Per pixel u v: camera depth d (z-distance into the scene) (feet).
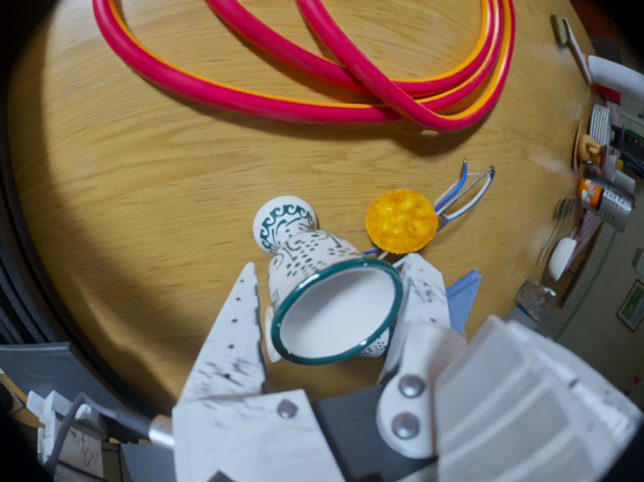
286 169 0.441
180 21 0.233
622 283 4.929
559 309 8.395
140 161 0.323
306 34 0.326
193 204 0.400
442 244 0.737
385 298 0.329
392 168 0.529
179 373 0.574
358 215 0.555
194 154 0.361
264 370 0.254
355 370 0.919
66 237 0.298
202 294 0.492
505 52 0.436
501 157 0.673
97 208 0.315
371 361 0.932
